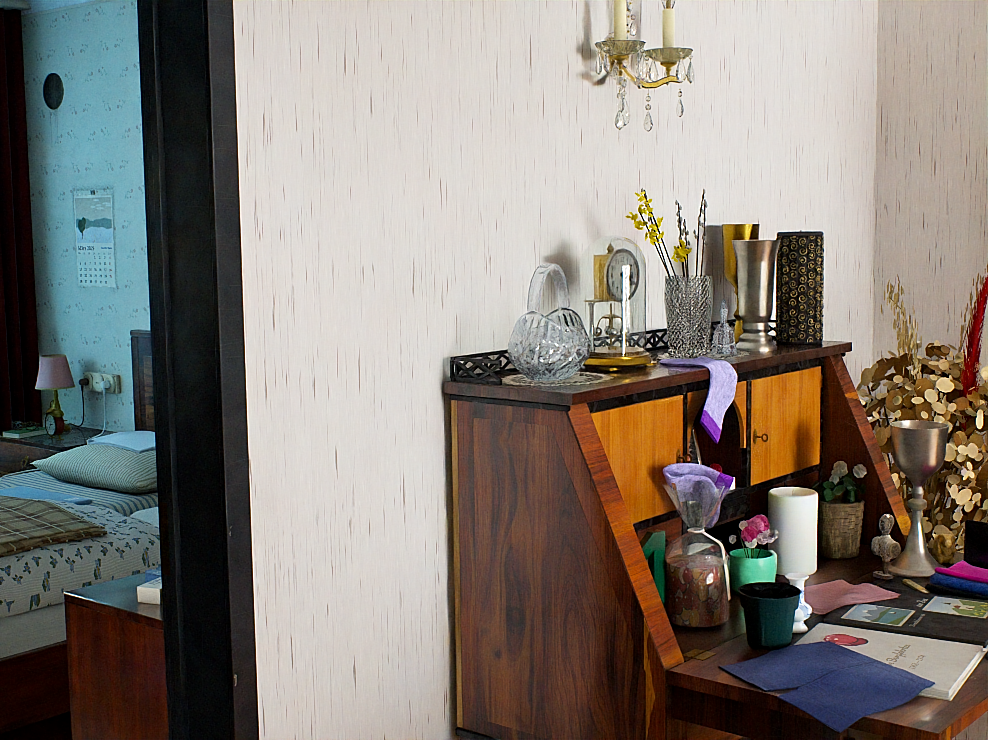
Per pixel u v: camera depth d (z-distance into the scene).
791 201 3.465
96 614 2.546
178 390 2.156
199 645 2.186
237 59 2.085
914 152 3.755
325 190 2.241
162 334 2.149
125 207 6.090
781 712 2.129
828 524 2.916
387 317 2.371
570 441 2.315
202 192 2.070
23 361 6.602
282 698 2.237
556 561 2.359
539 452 2.360
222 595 2.135
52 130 6.399
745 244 2.899
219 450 2.105
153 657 2.442
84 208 6.286
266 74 2.130
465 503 2.483
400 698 2.457
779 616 2.310
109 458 5.254
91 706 2.588
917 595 2.594
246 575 2.148
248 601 2.154
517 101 2.605
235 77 2.070
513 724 2.460
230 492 2.113
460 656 2.529
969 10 3.620
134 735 2.505
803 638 2.347
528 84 2.627
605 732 2.327
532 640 2.412
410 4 2.366
